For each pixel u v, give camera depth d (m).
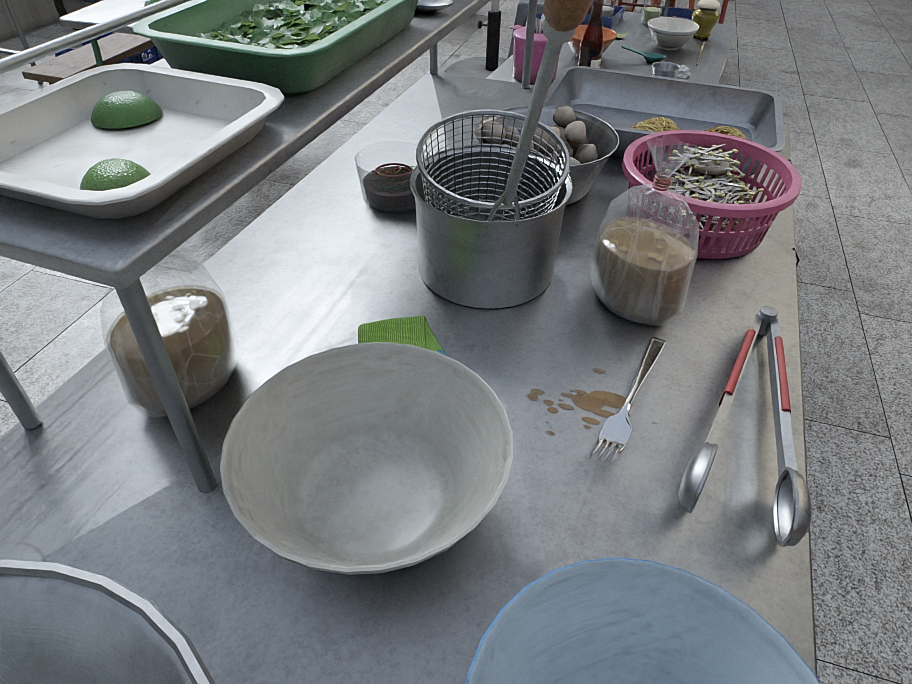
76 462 0.487
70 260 0.335
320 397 0.474
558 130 0.735
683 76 1.791
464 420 0.461
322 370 0.473
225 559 0.430
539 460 0.496
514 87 1.084
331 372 0.476
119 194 0.336
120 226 0.357
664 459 0.499
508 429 0.419
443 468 0.469
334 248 0.711
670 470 0.491
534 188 0.681
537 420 0.527
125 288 0.345
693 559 0.435
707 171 0.741
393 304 0.638
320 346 0.590
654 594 0.321
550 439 0.512
